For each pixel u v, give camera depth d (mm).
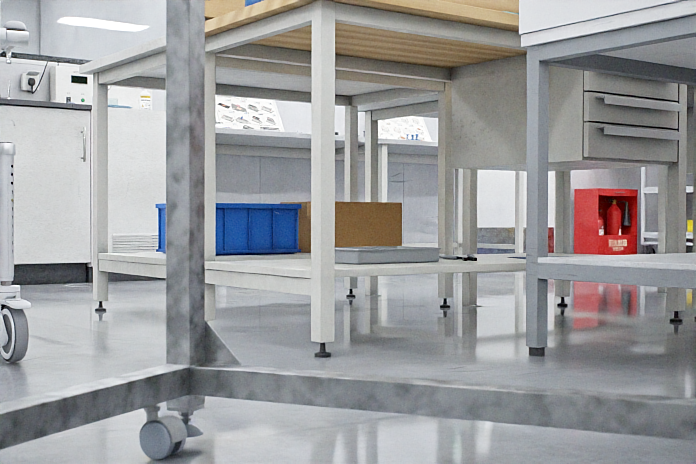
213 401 1685
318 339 2219
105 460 1272
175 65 1350
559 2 2164
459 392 1185
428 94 3572
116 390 1199
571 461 1272
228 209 3136
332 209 2228
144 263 3010
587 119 2746
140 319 3055
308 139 5479
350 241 3379
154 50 2882
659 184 4243
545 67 2252
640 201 8268
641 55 2381
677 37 1949
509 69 2991
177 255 1352
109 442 1374
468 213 3543
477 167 3151
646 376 1965
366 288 4050
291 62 2851
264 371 1301
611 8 2047
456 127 3189
